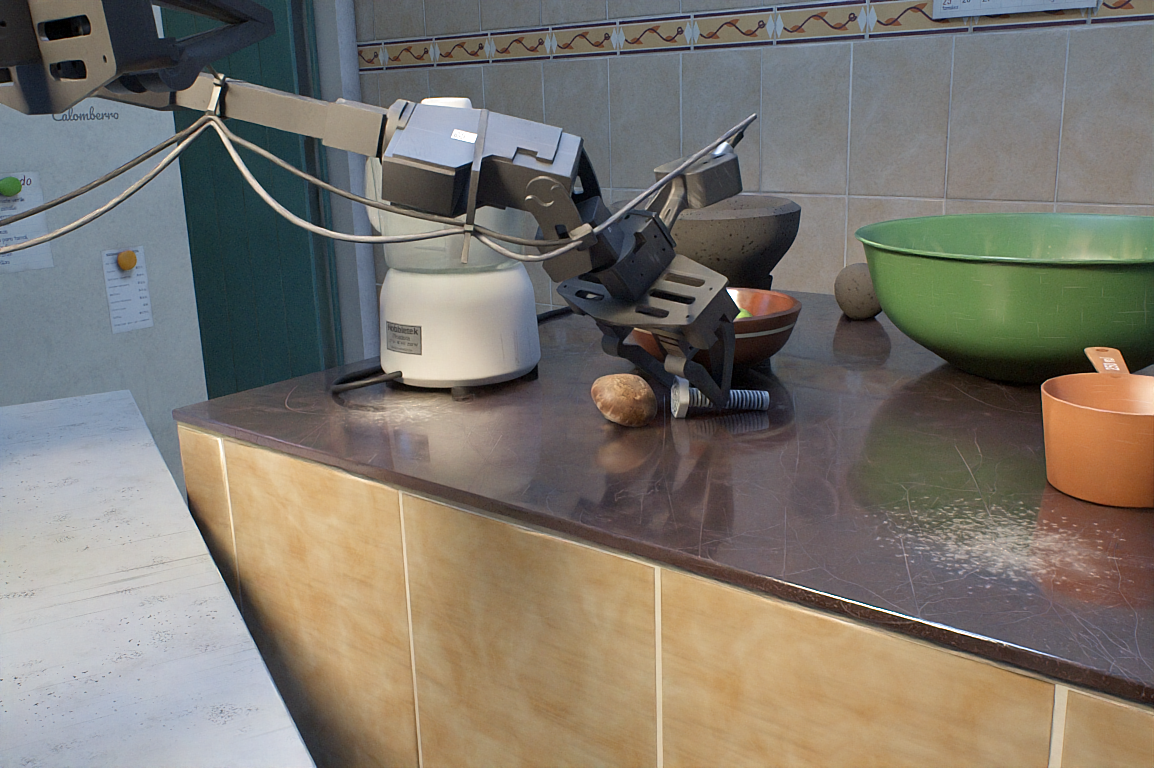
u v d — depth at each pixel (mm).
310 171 3227
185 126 3345
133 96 636
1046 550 533
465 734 693
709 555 539
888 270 831
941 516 579
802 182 2218
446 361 843
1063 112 1877
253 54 3093
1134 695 416
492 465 684
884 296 856
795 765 530
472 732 688
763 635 525
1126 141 1824
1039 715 444
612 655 594
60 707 498
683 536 564
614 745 608
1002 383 835
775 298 931
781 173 2244
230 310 3421
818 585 503
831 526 570
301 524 761
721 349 732
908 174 2074
